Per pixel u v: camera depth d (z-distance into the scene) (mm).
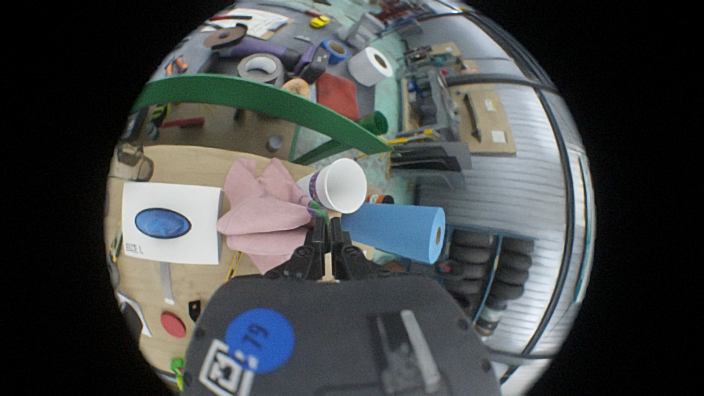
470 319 1639
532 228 1058
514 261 961
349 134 376
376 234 356
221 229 164
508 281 991
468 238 1448
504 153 1369
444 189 2253
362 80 418
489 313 1132
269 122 816
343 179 304
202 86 102
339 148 548
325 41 249
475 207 1843
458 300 1807
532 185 1029
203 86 104
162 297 117
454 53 1384
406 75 1856
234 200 249
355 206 270
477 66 1161
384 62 368
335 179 319
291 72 267
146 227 69
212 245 175
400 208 335
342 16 935
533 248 798
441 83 1495
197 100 131
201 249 161
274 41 185
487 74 1010
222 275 246
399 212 325
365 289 50
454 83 1702
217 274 237
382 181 2017
